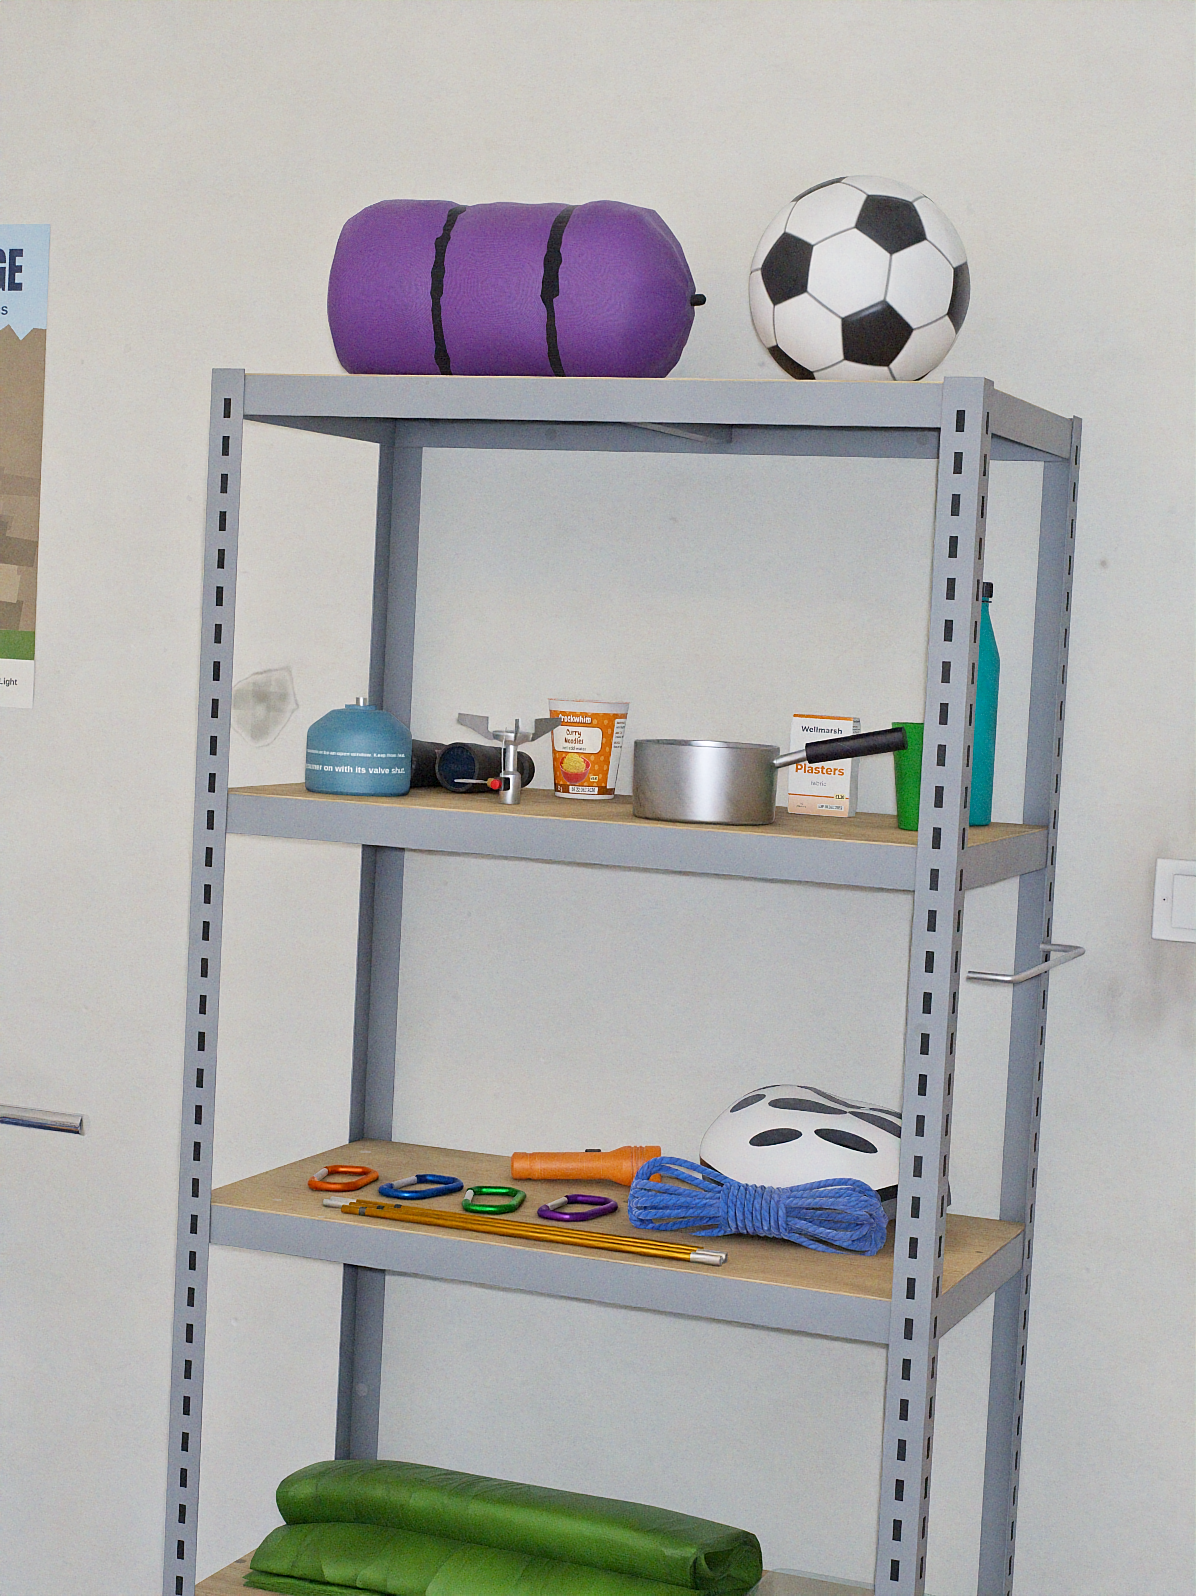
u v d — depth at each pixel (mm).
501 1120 3166
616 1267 2644
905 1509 2540
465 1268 2705
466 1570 2837
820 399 2533
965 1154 2958
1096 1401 2914
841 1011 3005
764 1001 3038
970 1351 2964
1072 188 2875
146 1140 3348
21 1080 3414
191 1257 2821
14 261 3370
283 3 3218
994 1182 2947
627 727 3088
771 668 3021
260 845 3272
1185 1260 2872
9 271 3374
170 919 3324
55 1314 3408
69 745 3369
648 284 2756
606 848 2631
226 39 3249
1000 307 2908
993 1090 2944
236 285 3256
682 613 3058
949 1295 2596
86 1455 3398
